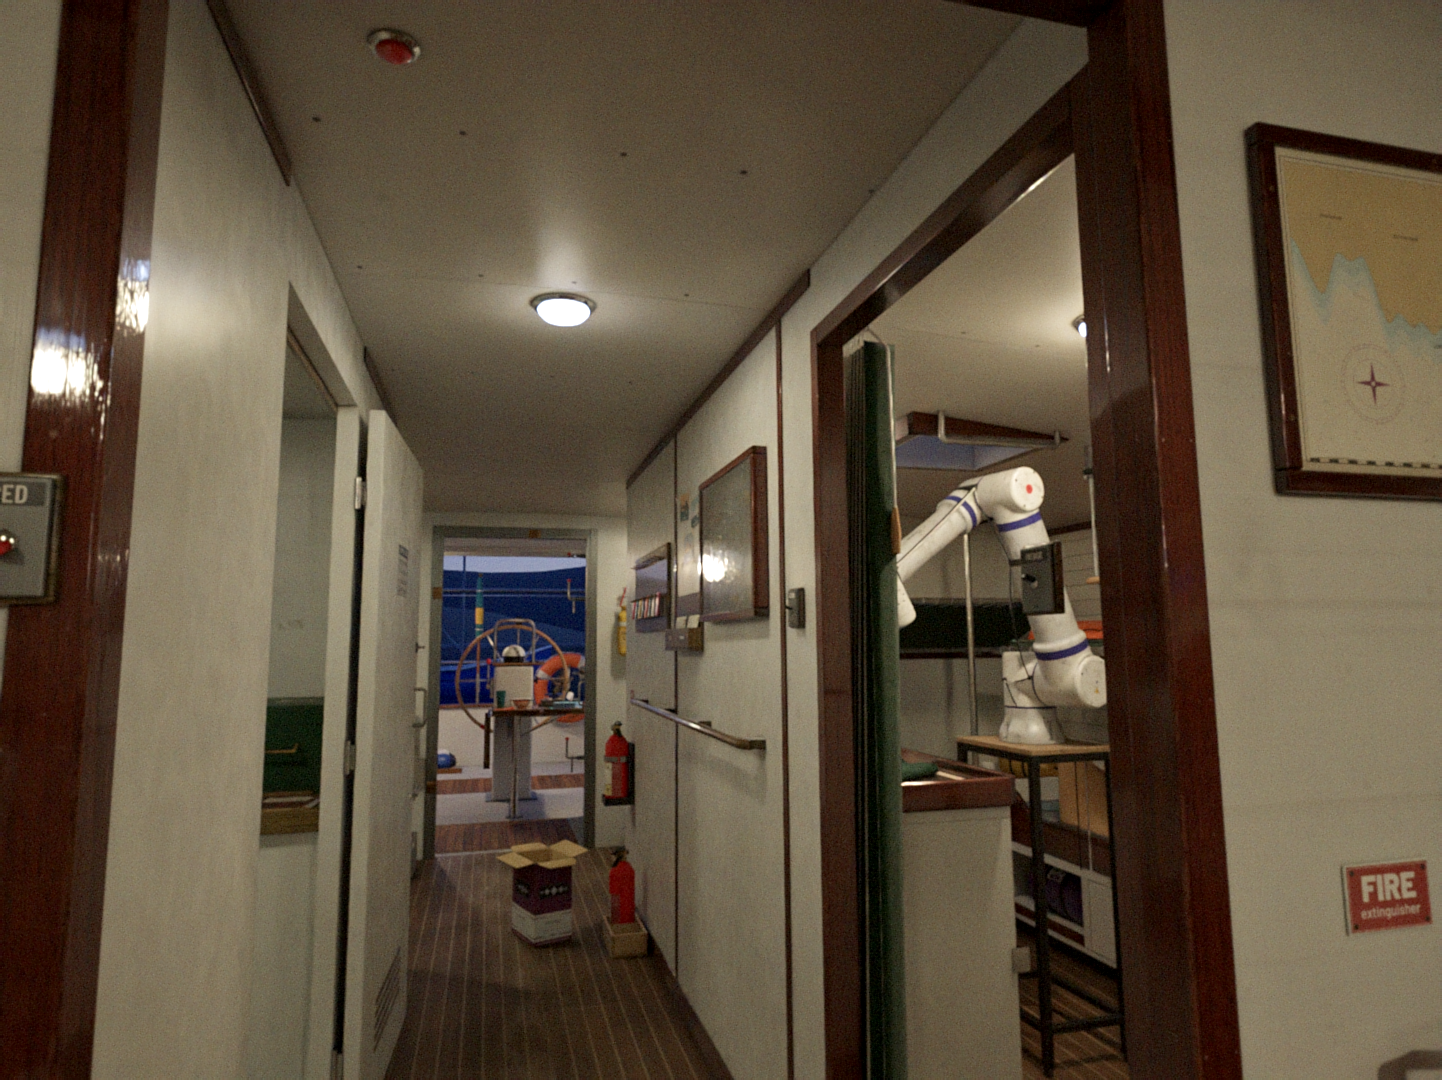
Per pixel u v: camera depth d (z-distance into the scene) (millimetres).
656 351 2489
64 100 629
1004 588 4911
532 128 1409
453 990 3178
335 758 2215
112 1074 860
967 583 4086
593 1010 2994
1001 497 2623
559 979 3273
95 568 602
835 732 1777
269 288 1386
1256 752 834
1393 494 896
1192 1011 780
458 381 2749
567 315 2113
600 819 5410
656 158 1501
